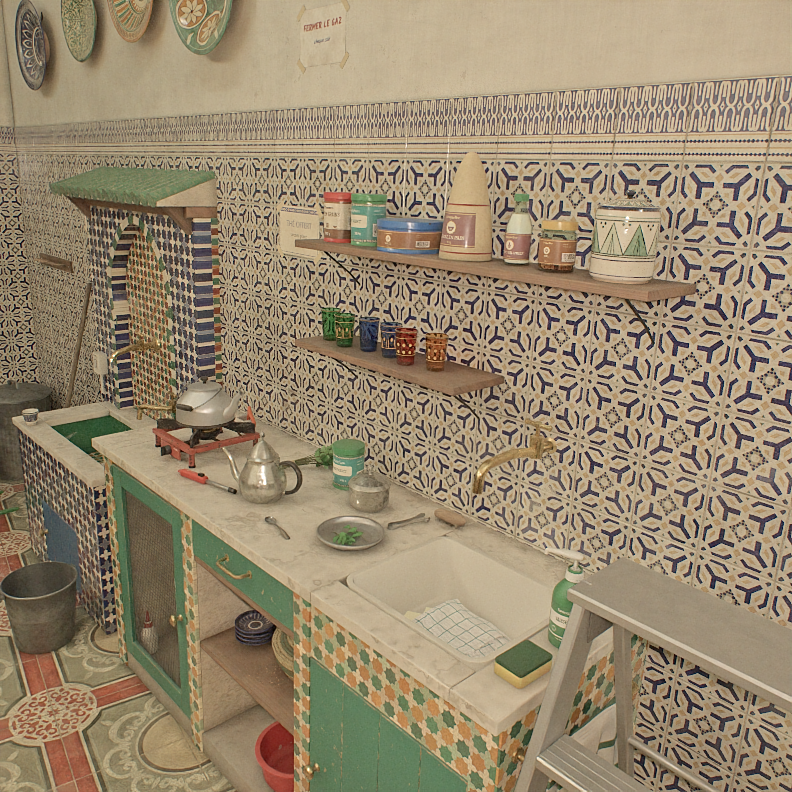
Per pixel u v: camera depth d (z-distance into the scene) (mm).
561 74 1541
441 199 1836
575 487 1683
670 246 1425
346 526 1852
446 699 1305
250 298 2566
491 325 1785
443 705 1368
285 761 2141
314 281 2278
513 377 1762
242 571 1863
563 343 1641
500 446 1830
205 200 2590
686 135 1366
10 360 4334
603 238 1358
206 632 2163
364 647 1525
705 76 1329
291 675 1946
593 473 1641
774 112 1250
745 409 1369
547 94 1564
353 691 1582
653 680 1617
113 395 3405
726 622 1101
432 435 2006
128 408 3398
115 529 2484
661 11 1367
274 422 2587
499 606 1724
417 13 1802
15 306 4283
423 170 1864
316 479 2162
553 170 1585
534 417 1736
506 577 1705
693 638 1059
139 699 2474
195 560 2064
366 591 1673
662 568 1553
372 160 1996
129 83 2980
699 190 1363
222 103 2504
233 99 2451
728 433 1400
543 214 1623
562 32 1523
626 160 1461
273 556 1718
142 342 3067
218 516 1906
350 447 2076
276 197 2351
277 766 2121
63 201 3703
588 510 1668
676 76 1367
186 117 2679
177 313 2793
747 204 1305
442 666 1353
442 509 1933
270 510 1952
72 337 3938
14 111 4035
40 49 3554
